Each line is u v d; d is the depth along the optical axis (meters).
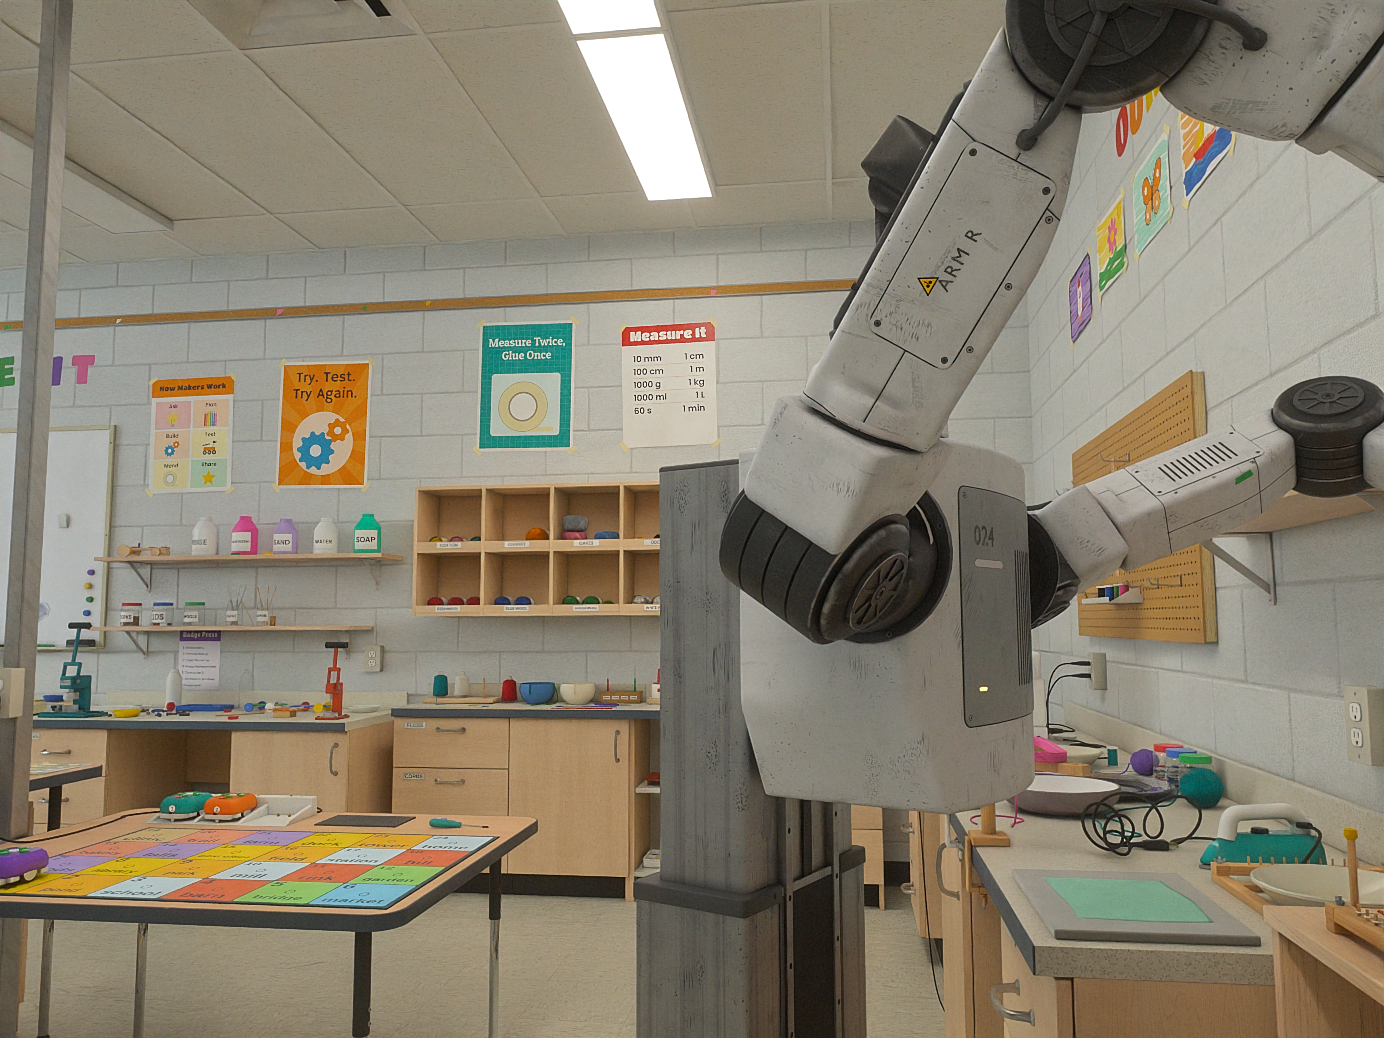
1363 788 1.646
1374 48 0.513
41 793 4.213
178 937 3.629
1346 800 1.702
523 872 4.109
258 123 3.663
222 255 4.965
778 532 0.681
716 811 0.911
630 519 4.485
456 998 3.030
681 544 0.954
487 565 4.441
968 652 0.813
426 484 4.736
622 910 3.943
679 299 4.654
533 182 4.168
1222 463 1.086
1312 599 1.812
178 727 4.130
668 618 0.956
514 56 3.237
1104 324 3.173
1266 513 1.624
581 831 4.092
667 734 0.946
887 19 3.047
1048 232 0.583
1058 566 1.017
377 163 3.988
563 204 4.389
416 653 4.671
